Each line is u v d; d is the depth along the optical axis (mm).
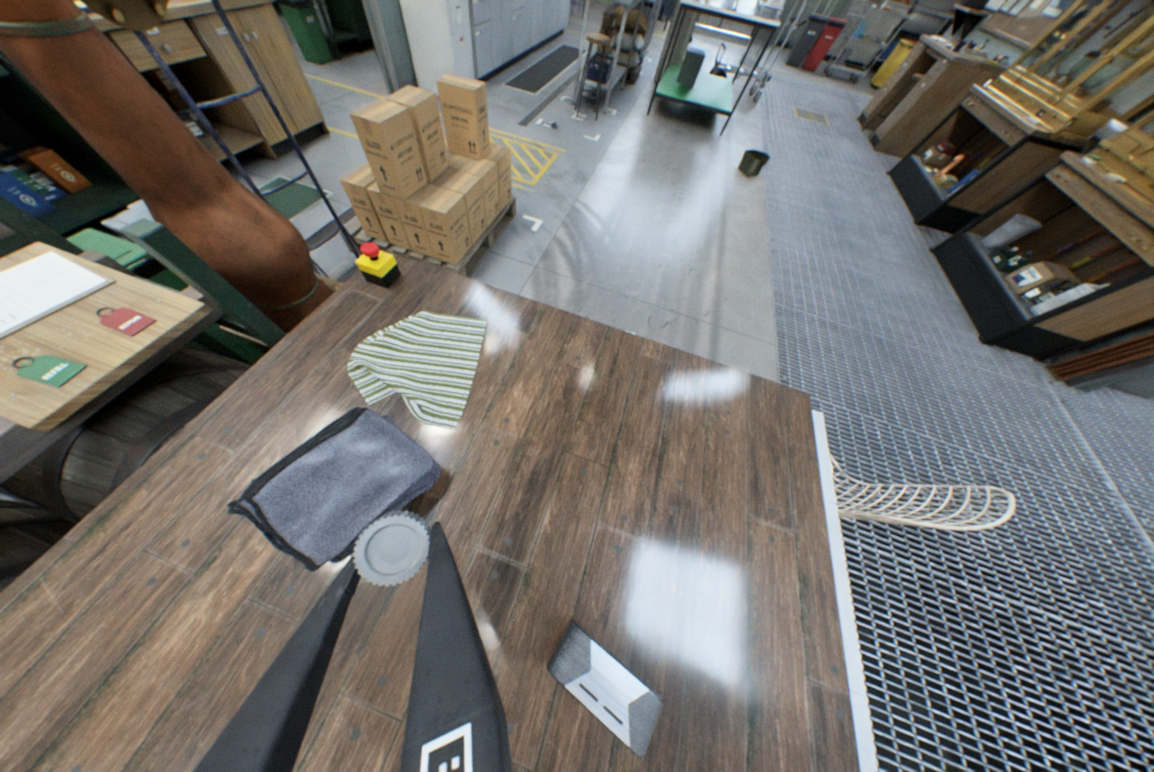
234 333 1080
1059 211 2390
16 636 343
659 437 562
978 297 2388
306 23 3217
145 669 341
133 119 596
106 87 557
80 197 1735
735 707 381
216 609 374
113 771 304
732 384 645
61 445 590
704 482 527
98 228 1848
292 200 2186
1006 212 2492
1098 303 1848
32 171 1668
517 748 343
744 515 506
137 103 592
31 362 522
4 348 533
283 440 484
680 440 564
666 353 669
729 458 556
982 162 3099
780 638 424
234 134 2251
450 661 112
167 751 314
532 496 483
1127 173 1934
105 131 589
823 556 487
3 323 551
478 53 3401
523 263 2126
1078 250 2223
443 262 1845
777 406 629
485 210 1933
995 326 2223
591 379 611
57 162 1665
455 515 457
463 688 103
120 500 419
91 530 399
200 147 701
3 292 582
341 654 366
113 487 595
